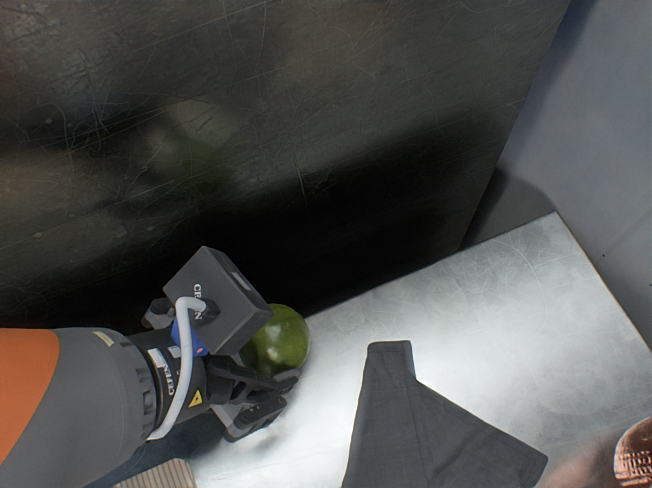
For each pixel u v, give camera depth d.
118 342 0.410
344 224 0.693
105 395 0.374
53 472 0.333
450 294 0.645
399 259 0.877
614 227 0.632
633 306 0.654
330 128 0.514
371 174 0.616
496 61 0.533
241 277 0.450
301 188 0.580
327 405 0.600
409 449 0.575
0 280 0.500
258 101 0.444
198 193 0.514
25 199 0.428
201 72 0.395
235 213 0.568
